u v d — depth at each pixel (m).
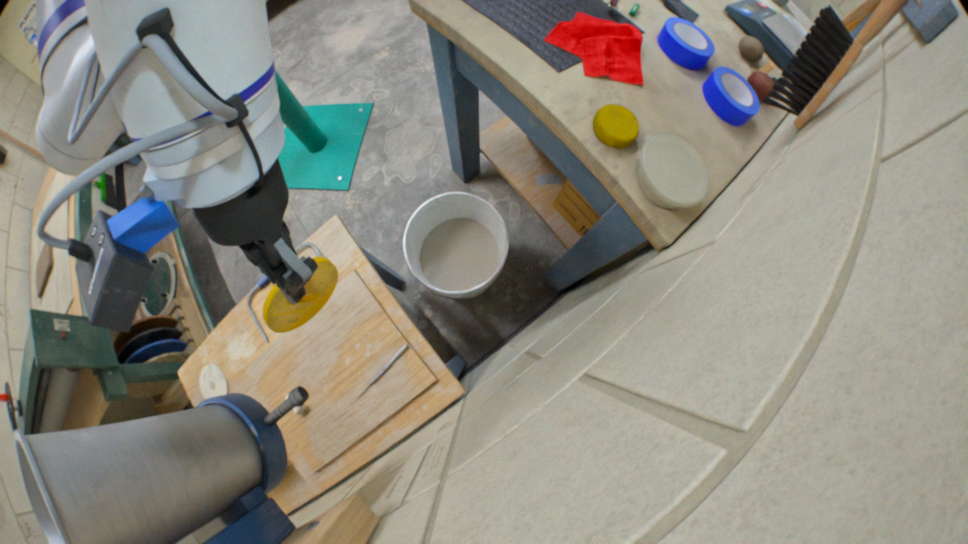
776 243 0.166
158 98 0.086
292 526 0.235
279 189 0.202
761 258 0.171
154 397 0.811
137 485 0.107
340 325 0.646
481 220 1.122
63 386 0.308
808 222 0.142
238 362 0.643
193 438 0.186
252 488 0.235
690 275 0.271
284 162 1.365
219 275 1.299
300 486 0.603
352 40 1.495
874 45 0.174
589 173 0.577
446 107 0.901
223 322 0.656
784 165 0.272
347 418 0.618
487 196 1.348
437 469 0.300
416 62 1.459
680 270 0.311
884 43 0.133
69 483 0.054
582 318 0.514
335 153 1.368
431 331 1.270
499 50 0.497
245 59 0.111
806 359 0.081
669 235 0.450
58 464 0.053
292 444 0.618
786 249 0.148
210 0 0.072
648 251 0.594
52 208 0.051
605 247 0.686
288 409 0.285
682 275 0.293
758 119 0.490
